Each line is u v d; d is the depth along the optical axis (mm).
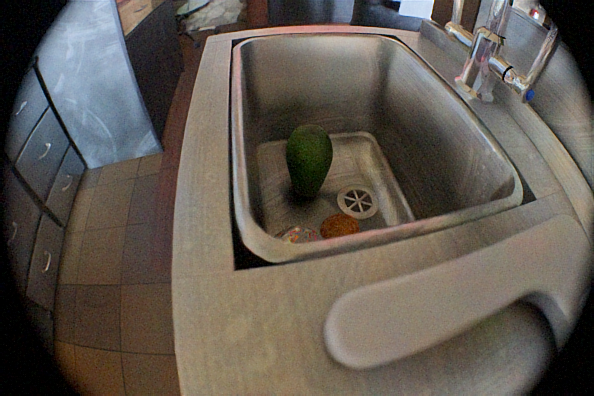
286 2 2476
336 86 392
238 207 156
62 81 843
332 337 91
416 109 321
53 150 925
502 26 174
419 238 144
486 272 104
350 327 92
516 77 177
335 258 137
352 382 99
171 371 756
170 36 1529
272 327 115
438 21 328
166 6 1361
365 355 86
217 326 114
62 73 811
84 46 772
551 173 184
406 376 99
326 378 101
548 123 191
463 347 105
